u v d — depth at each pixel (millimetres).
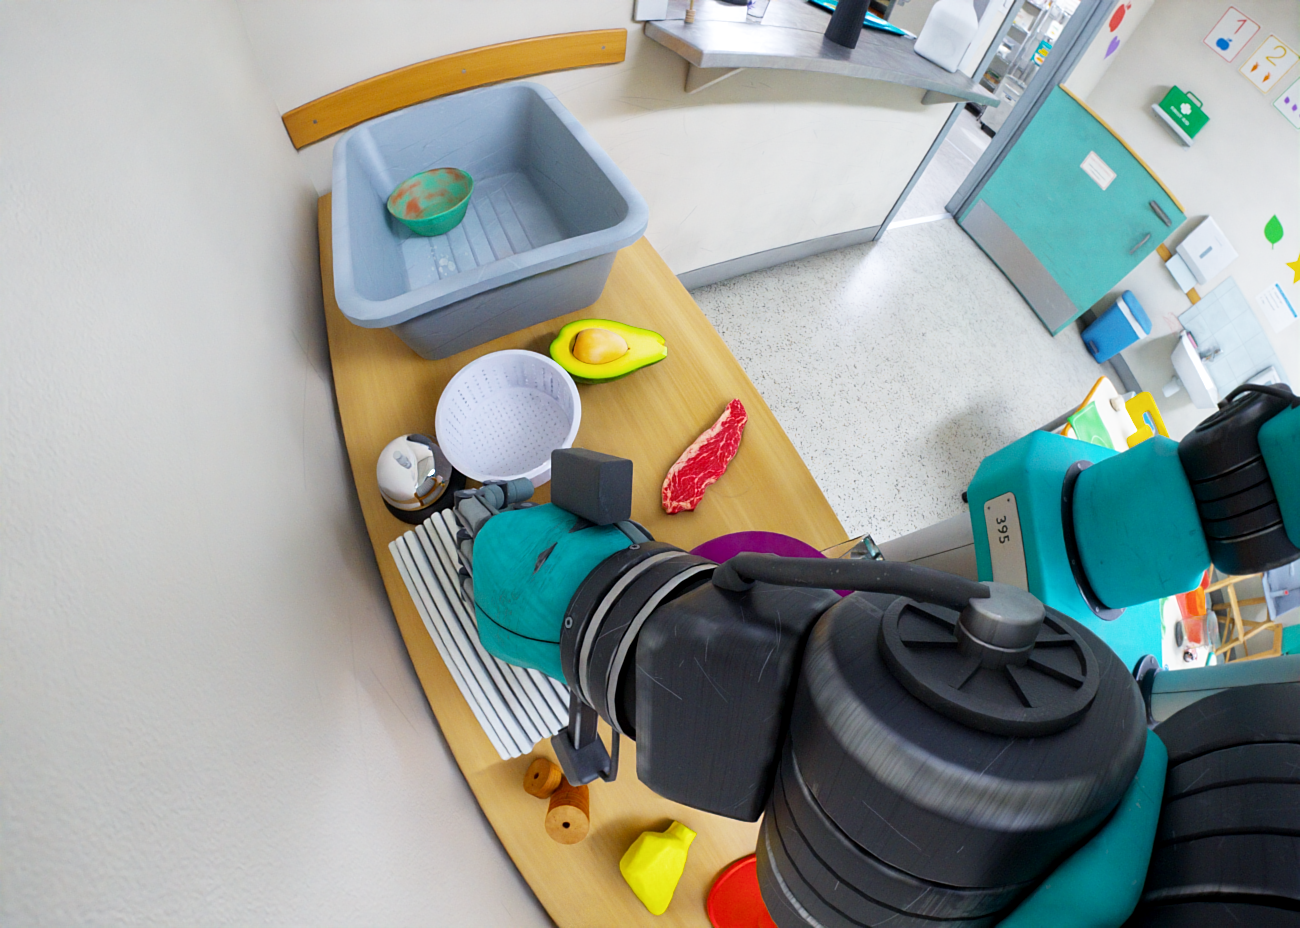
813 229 1494
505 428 410
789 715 85
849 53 650
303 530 269
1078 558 260
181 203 181
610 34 577
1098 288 1366
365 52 426
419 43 460
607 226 419
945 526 482
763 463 427
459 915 176
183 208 184
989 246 1864
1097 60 865
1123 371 1723
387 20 399
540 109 465
